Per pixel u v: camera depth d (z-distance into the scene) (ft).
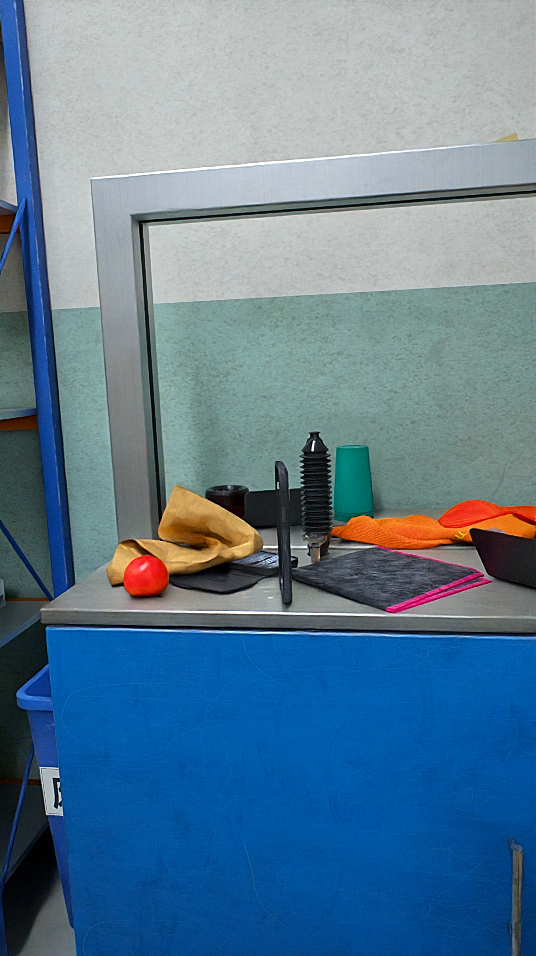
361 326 4.541
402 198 3.285
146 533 3.682
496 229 4.323
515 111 4.204
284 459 4.759
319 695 2.762
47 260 4.797
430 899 2.827
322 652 2.732
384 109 4.315
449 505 4.635
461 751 2.707
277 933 2.961
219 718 2.845
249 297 4.624
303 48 4.332
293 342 4.625
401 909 2.854
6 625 4.632
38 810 5.047
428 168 3.188
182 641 2.817
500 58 4.171
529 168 3.123
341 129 4.371
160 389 4.817
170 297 4.705
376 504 4.710
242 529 3.375
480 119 4.240
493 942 2.813
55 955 4.350
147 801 2.958
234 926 2.988
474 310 4.418
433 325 4.471
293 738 2.808
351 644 2.708
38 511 5.104
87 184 4.672
